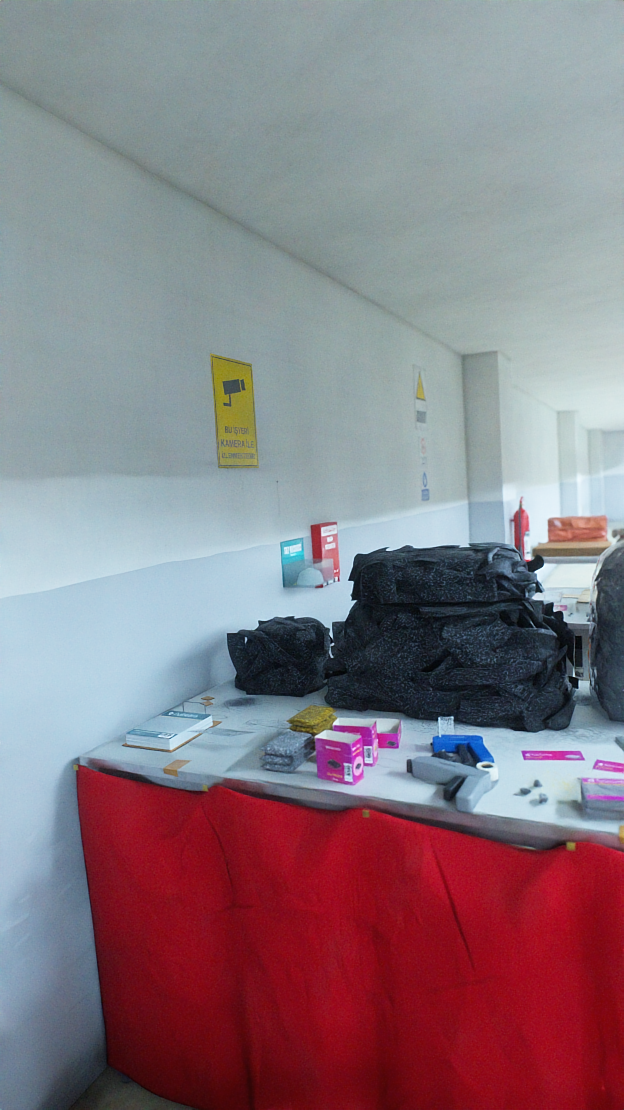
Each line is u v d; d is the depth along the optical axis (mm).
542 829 1350
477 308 4381
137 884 1722
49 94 1795
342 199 2573
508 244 3194
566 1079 1359
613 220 2969
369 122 2034
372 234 2956
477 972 1360
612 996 1281
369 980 1536
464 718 1918
